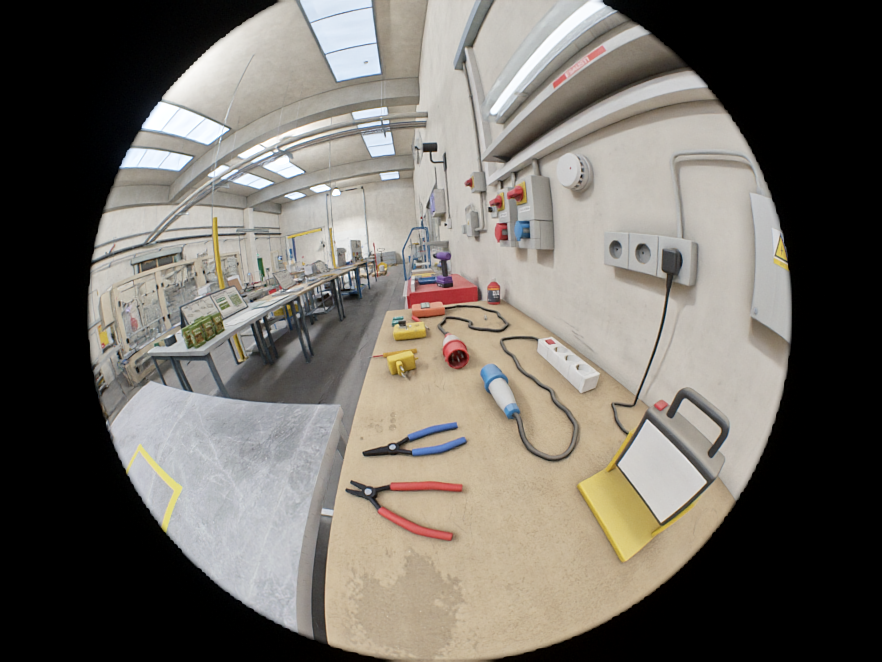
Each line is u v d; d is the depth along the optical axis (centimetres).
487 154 73.3
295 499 20.7
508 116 63.6
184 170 247.7
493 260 119.9
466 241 174.0
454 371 54.2
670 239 20.1
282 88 221.2
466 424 36.7
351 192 1291.2
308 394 179.3
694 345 19.0
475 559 13.4
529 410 37.9
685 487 5.4
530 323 79.3
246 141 308.3
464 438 32.2
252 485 20.1
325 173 875.9
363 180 1211.1
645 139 18.6
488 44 47.1
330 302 544.3
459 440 31.9
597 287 46.1
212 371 88.3
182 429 23.1
